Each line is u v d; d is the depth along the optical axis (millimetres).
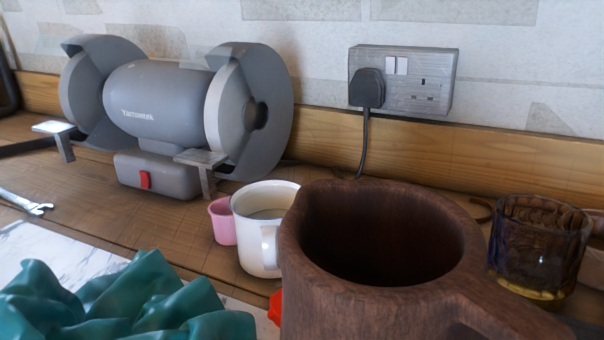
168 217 563
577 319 378
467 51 548
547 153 529
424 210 246
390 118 609
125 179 636
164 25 763
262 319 388
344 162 673
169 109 548
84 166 724
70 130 607
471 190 594
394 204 257
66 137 628
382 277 289
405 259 274
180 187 585
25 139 856
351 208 262
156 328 345
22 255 489
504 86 545
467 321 170
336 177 660
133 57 687
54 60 951
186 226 542
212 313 341
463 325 186
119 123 607
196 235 522
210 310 380
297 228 221
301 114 674
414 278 278
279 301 389
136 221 556
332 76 651
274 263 403
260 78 539
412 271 275
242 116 542
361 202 260
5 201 617
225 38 714
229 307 403
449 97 543
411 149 611
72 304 384
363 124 630
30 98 1009
